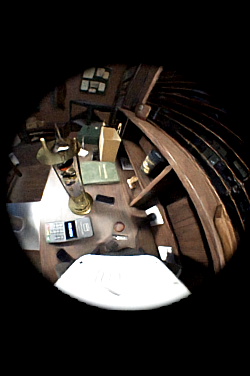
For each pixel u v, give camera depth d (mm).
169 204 327
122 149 550
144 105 310
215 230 84
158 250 310
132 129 427
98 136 530
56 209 258
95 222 302
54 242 174
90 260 59
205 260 142
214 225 90
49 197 266
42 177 917
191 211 231
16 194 557
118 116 582
